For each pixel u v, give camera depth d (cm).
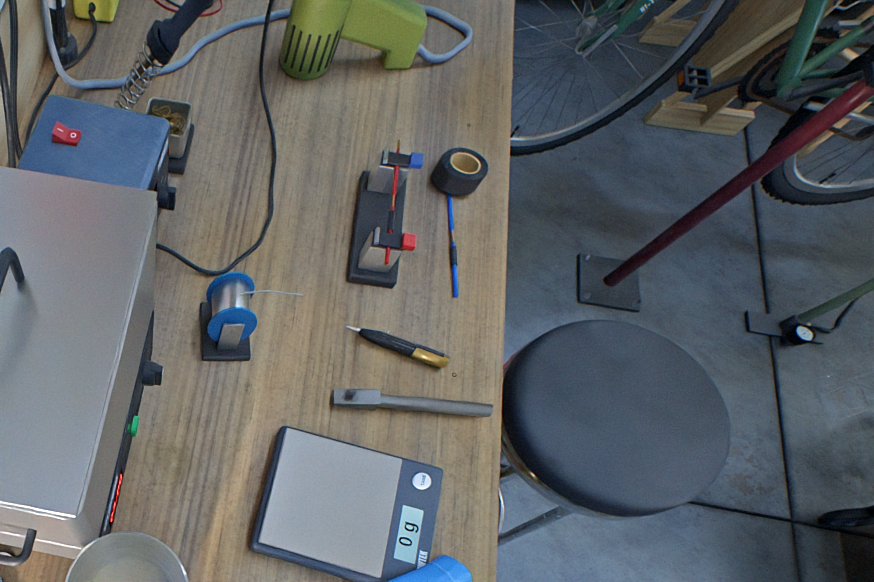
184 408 50.6
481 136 59.1
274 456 47.1
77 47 62.7
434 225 55.9
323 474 45.8
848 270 161.8
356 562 43.7
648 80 131.3
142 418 50.3
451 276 54.2
